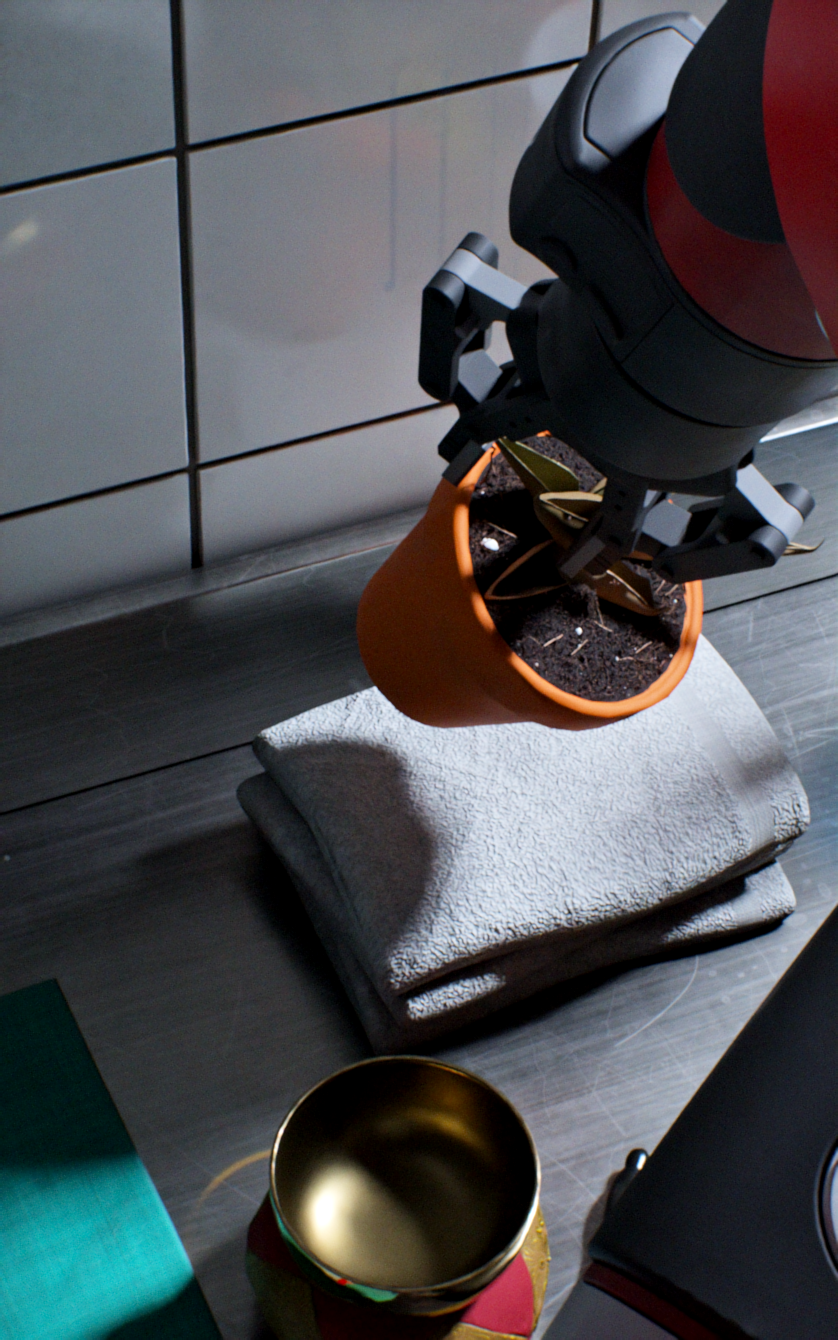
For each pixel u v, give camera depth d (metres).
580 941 1.084
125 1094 1.069
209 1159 1.053
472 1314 0.960
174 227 0.982
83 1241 1.026
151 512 1.081
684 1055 1.090
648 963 1.118
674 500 1.173
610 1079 1.082
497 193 1.030
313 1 0.934
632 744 1.097
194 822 1.154
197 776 1.170
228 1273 1.022
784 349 0.722
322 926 1.108
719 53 0.669
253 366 1.045
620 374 0.777
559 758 1.089
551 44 0.987
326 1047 1.086
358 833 1.068
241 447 1.074
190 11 0.918
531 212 0.754
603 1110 1.073
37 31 0.900
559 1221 1.041
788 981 0.631
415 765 1.084
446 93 0.987
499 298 0.849
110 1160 1.049
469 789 1.078
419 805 1.073
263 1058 1.082
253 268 1.010
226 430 1.064
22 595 1.087
